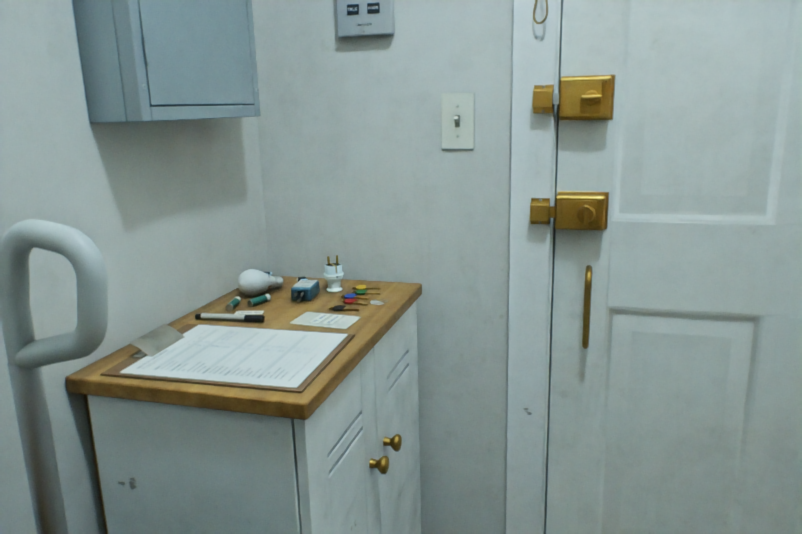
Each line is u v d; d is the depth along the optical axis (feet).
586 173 4.283
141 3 3.110
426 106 4.467
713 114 4.008
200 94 3.598
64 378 3.167
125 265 3.541
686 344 4.384
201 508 3.166
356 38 4.488
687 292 4.289
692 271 4.249
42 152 2.982
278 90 4.735
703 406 4.452
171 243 3.918
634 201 4.266
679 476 4.616
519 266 4.494
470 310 4.734
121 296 3.522
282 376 3.057
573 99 4.069
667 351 4.430
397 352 4.245
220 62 3.773
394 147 4.599
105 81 3.158
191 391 2.967
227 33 3.830
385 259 4.822
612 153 4.209
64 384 3.168
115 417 3.178
